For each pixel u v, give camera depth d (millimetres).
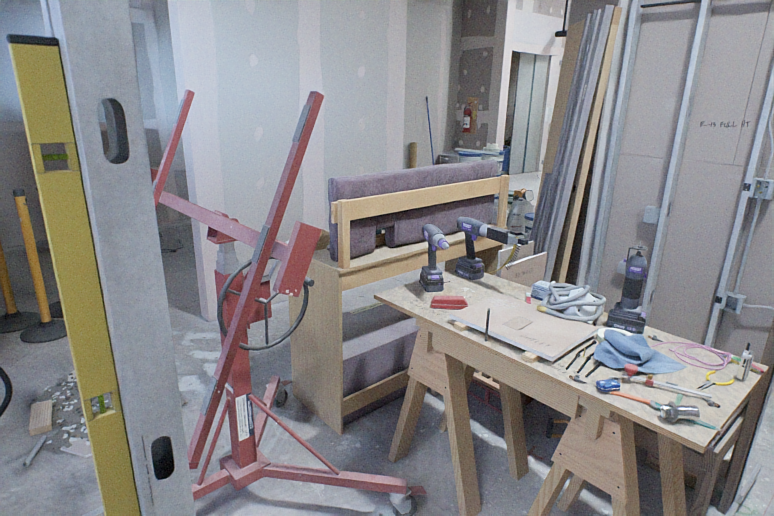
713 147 2970
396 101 4212
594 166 3465
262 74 3379
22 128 5030
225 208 3443
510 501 2053
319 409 2542
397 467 2230
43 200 757
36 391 2744
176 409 951
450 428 1916
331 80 3746
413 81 8306
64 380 2835
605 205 3514
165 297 882
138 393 894
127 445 942
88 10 706
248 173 3491
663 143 3171
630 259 1668
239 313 1293
